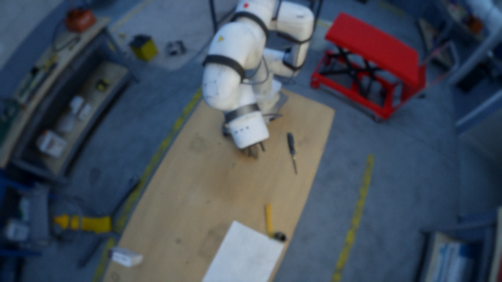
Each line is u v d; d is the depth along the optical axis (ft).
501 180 5.035
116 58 6.420
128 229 2.045
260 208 2.243
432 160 5.372
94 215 4.069
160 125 5.564
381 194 4.910
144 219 2.114
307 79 6.434
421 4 8.705
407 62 4.105
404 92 4.873
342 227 4.558
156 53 6.875
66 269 3.530
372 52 4.114
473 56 5.219
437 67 7.510
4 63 2.121
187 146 2.525
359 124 5.795
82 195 4.543
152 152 5.210
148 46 6.252
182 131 2.611
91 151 5.128
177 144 2.531
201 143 2.548
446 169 5.245
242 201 2.269
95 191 4.635
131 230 2.044
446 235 3.621
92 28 3.585
